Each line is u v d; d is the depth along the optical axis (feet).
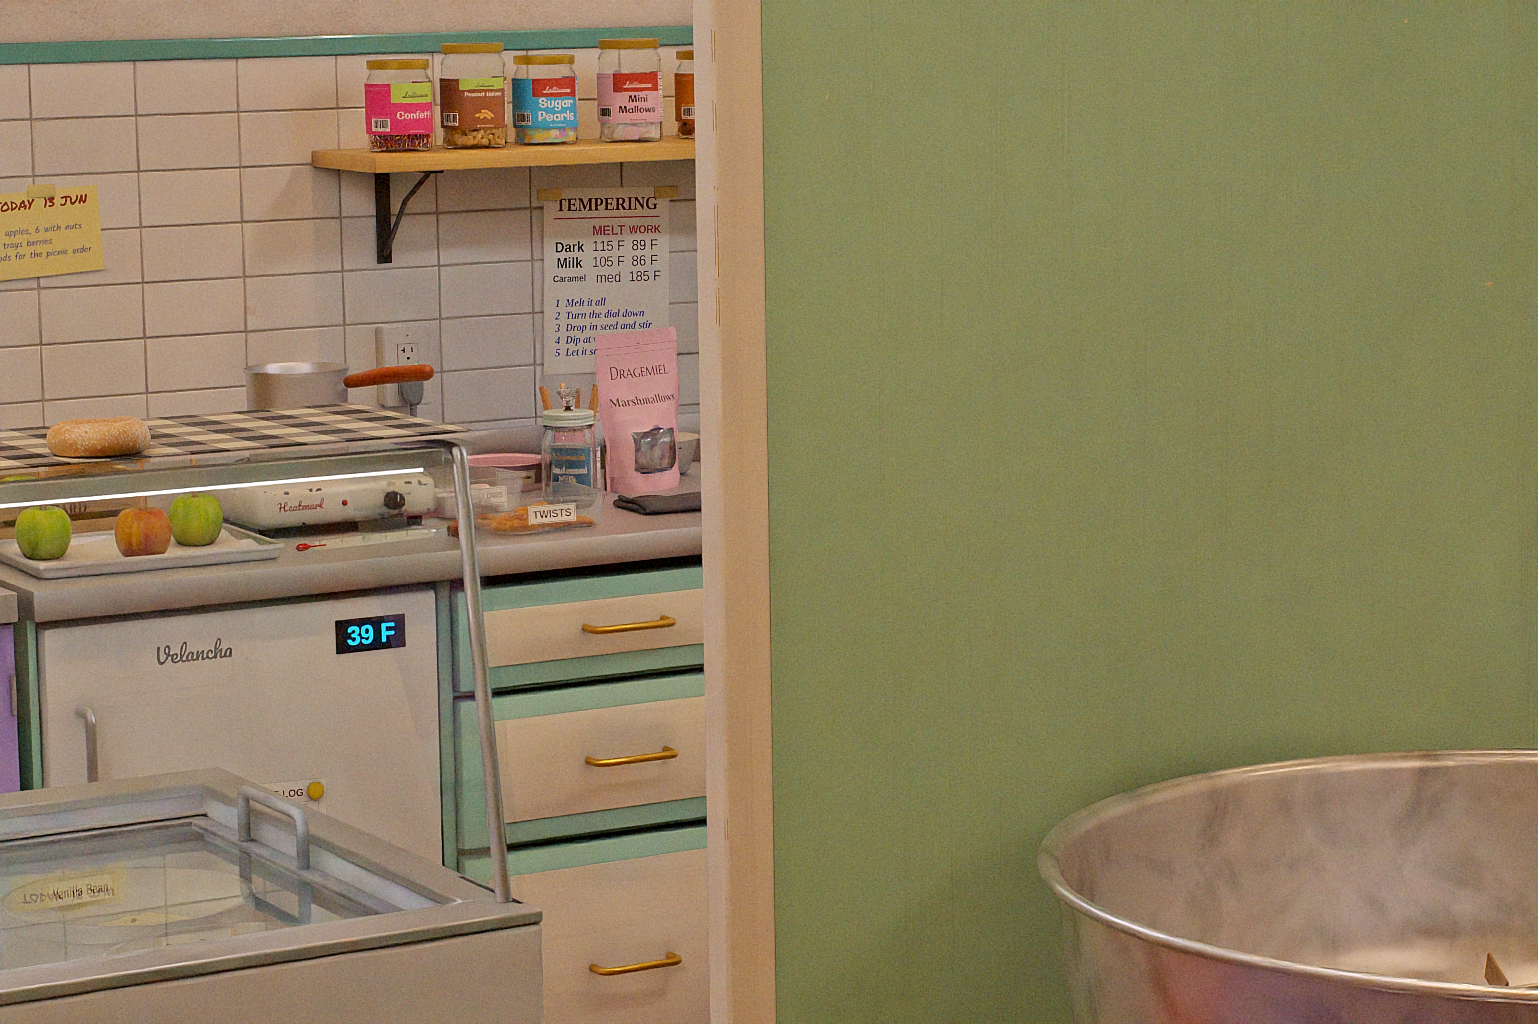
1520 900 7.690
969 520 7.307
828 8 7.029
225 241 18.779
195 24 18.606
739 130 6.971
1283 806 7.596
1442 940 7.689
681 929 18.095
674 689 17.941
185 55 18.553
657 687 17.895
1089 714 7.495
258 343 18.923
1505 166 7.848
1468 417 7.875
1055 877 6.700
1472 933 7.695
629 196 19.823
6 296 18.270
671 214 19.967
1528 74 7.850
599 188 19.733
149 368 18.661
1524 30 7.831
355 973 10.815
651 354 19.117
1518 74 7.837
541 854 17.696
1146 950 6.403
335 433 11.183
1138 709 7.551
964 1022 7.432
